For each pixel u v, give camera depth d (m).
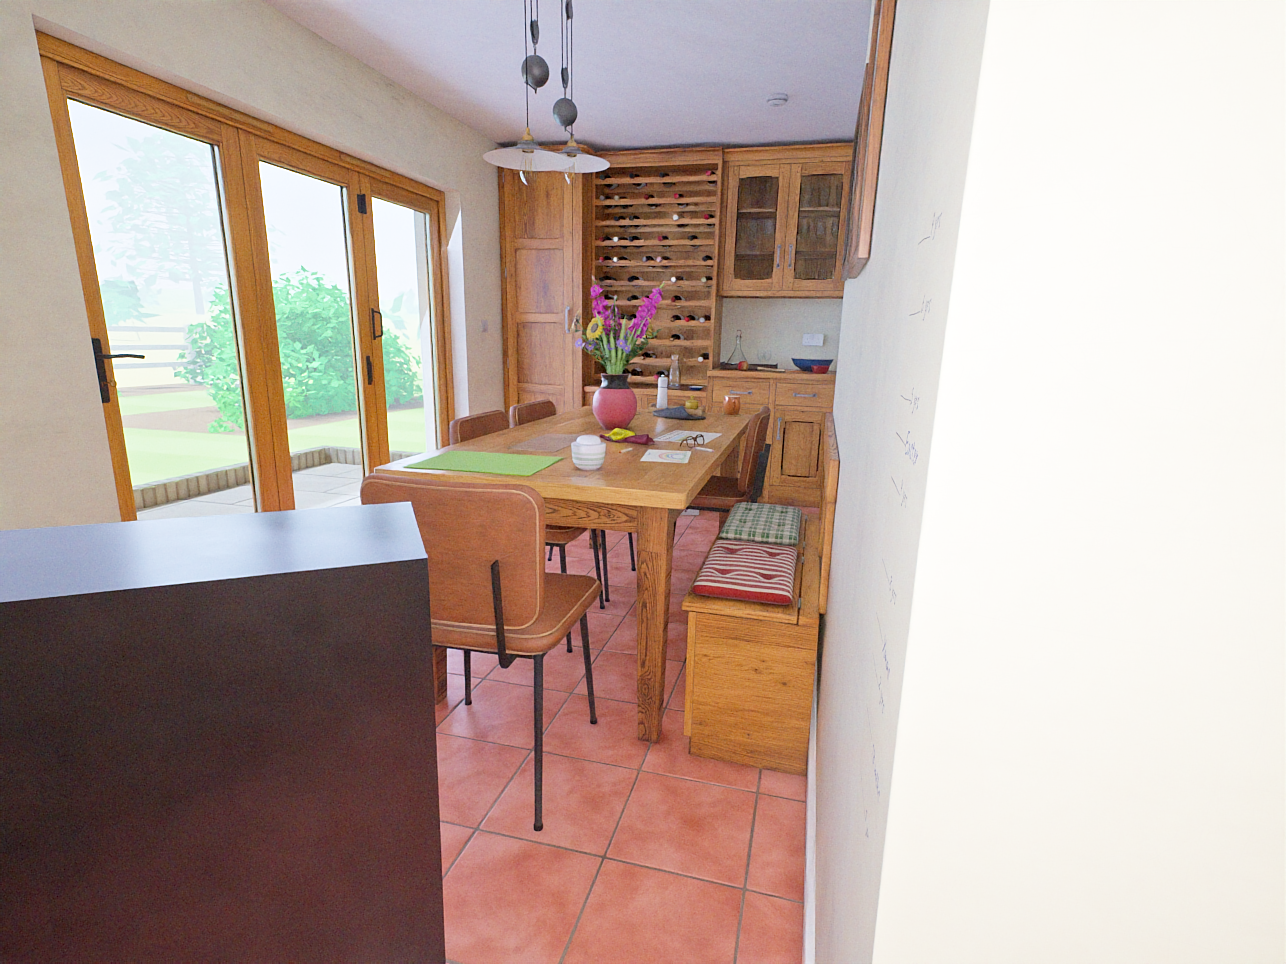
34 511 2.068
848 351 1.664
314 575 0.784
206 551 0.836
